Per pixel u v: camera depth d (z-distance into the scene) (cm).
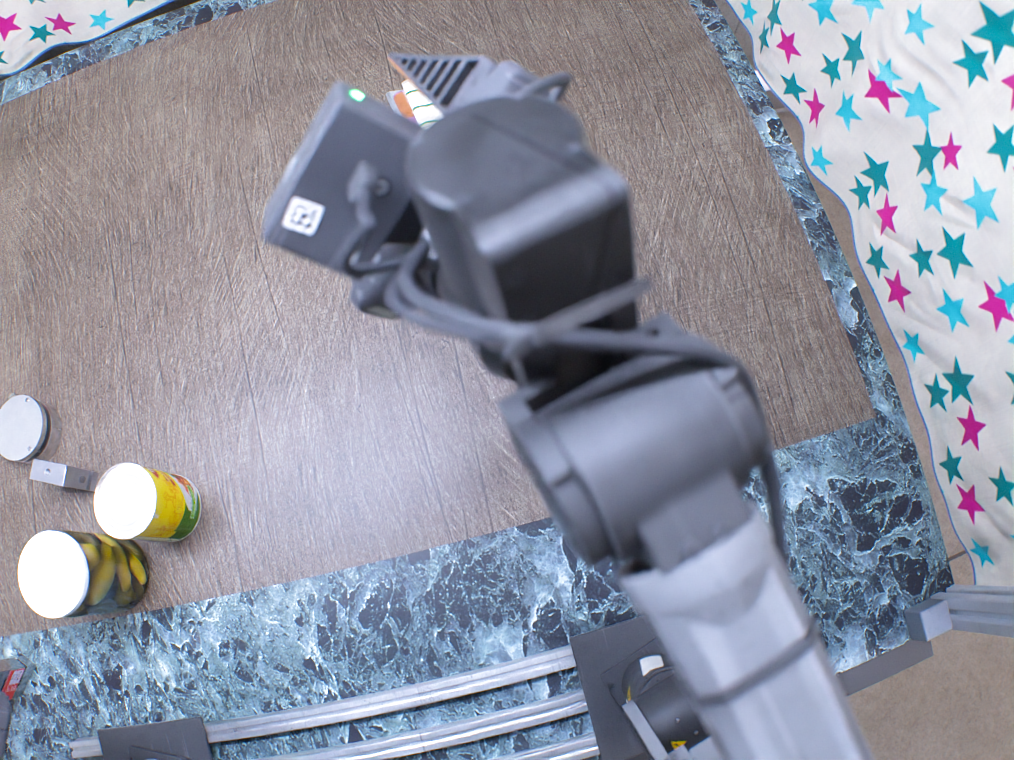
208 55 84.7
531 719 61.3
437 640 65.3
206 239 77.0
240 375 72.5
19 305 75.4
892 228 66.6
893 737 137.7
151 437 70.8
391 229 26.2
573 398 21.6
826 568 66.2
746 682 19.7
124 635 65.2
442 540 67.7
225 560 67.3
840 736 19.7
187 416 71.4
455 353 72.8
